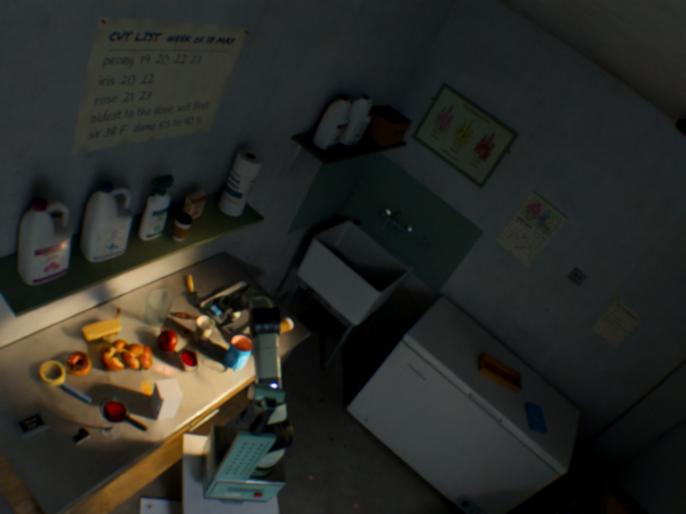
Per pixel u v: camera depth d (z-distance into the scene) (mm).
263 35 1720
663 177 2504
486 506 2961
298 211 3127
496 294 3297
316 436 3104
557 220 2923
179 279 2340
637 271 2738
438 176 3270
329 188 3286
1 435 1386
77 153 1380
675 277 2616
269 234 3011
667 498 2372
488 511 2965
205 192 2138
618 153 2609
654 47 783
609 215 2742
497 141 2976
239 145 2105
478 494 2967
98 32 1159
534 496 3501
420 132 3231
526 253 3093
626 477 2937
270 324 1533
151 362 1862
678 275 2603
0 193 1231
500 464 2813
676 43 629
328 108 2347
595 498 3104
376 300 3166
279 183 2661
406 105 3232
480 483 2933
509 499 2850
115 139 1481
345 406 3413
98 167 1506
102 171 1533
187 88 1598
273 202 2759
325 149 2450
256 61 1797
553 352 3187
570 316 3055
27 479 1331
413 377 2965
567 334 3099
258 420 1296
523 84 2786
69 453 1467
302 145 2399
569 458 2668
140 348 1861
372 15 2206
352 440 3207
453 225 3316
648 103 2430
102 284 1939
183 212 1811
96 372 1751
